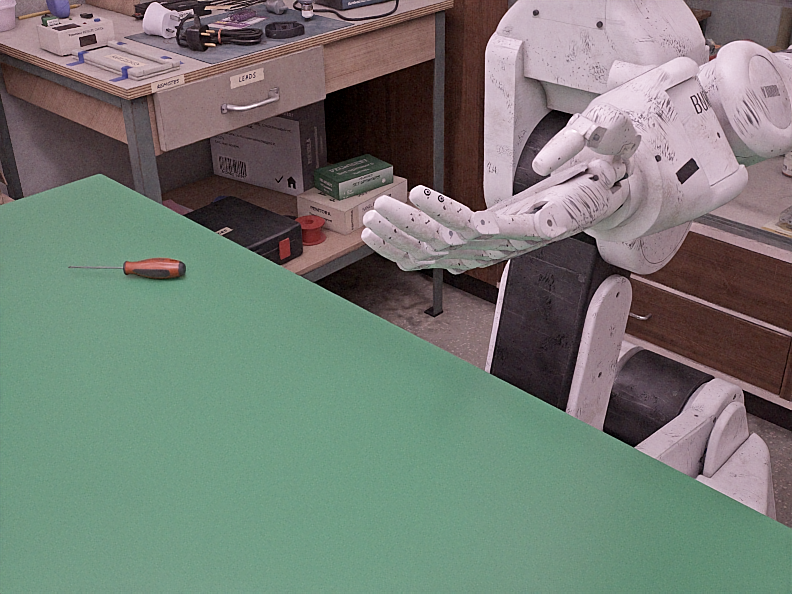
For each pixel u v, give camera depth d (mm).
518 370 1137
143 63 1703
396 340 1074
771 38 3351
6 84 2012
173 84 1661
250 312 1132
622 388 1455
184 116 1693
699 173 601
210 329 1101
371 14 2004
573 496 849
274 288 1181
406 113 2456
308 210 2262
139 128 1658
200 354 1056
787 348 1952
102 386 1007
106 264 1243
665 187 575
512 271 1117
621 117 496
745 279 1959
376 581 767
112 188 1455
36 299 1167
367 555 792
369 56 2006
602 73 953
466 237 480
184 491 863
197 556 794
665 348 2164
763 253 1908
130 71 1637
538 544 800
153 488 868
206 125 1734
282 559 790
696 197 601
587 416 1135
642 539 803
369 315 1122
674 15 944
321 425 943
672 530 811
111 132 1779
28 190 2193
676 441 1304
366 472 882
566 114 1072
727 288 1996
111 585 768
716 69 647
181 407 973
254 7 2065
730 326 2025
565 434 925
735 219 2003
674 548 793
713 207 614
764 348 1988
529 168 1057
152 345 1074
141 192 1719
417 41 2098
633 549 793
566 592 754
